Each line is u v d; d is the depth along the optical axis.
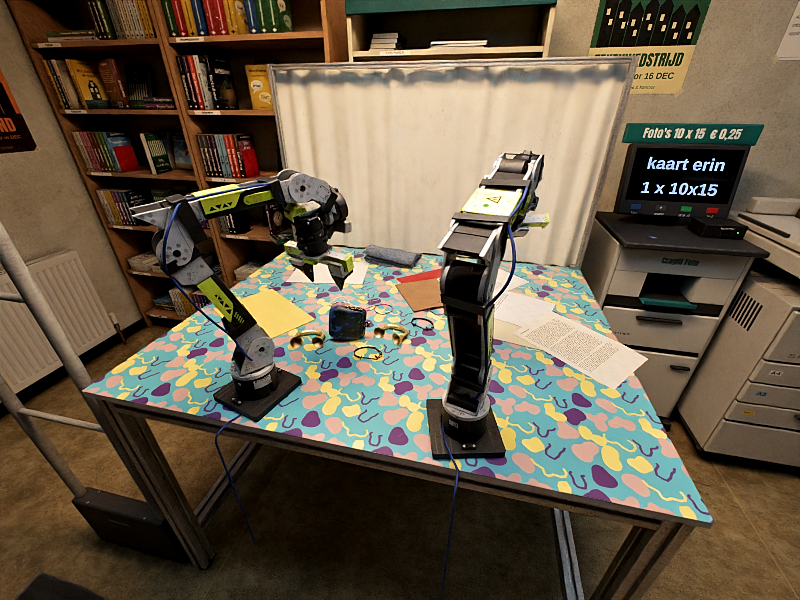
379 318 1.106
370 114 1.375
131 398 0.800
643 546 0.651
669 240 1.399
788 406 1.378
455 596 1.187
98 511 1.197
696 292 1.466
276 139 2.038
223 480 1.326
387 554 1.297
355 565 1.266
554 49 1.574
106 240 2.297
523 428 0.728
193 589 1.202
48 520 1.400
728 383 1.474
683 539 0.611
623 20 1.477
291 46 1.707
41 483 1.537
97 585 1.211
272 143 2.054
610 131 1.225
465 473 0.645
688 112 1.576
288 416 0.755
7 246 0.692
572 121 1.230
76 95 1.920
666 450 0.683
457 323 0.594
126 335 2.496
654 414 0.763
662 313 1.522
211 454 1.668
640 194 1.527
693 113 1.574
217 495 1.265
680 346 1.576
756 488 1.527
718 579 1.232
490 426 0.714
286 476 1.570
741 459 1.653
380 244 1.630
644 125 1.466
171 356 0.935
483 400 0.665
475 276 0.454
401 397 0.805
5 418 1.857
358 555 1.294
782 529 1.379
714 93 1.525
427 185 1.455
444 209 1.477
